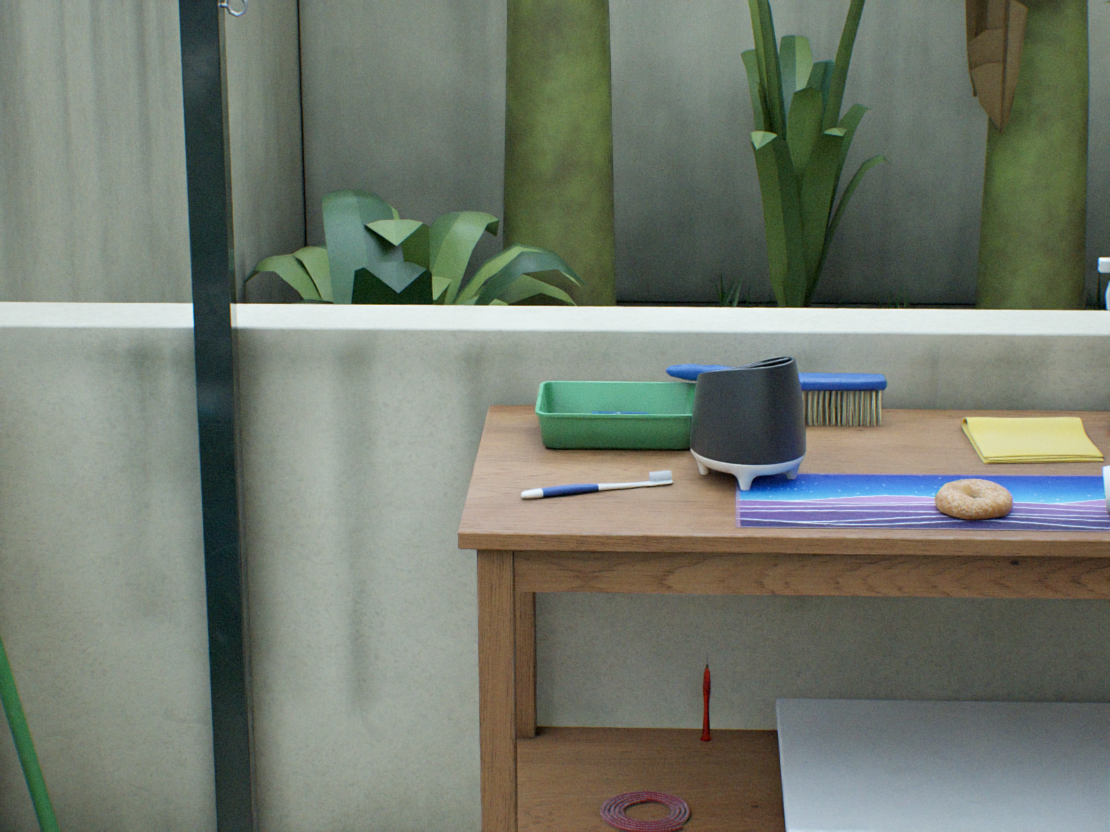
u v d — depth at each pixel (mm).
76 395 3501
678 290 6664
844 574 3004
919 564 2996
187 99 3309
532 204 5825
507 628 3037
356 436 3499
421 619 3572
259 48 5922
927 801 3202
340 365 3471
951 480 3149
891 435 3324
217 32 3282
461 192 6616
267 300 6074
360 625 3579
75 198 4134
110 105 4381
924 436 3319
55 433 3518
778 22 6452
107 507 3546
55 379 3495
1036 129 5932
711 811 3311
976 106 6490
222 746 3571
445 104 6552
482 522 3014
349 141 6591
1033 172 5955
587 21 5732
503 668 3052
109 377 3491
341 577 3559
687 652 3568
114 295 4428
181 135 5007
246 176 5763
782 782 3270
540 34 5729
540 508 3060
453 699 3604
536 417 3404
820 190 6117
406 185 6617
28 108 3830
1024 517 3020
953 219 6576
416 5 6482
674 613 3552
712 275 6430
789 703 3491
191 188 3343
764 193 6099
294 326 3461
